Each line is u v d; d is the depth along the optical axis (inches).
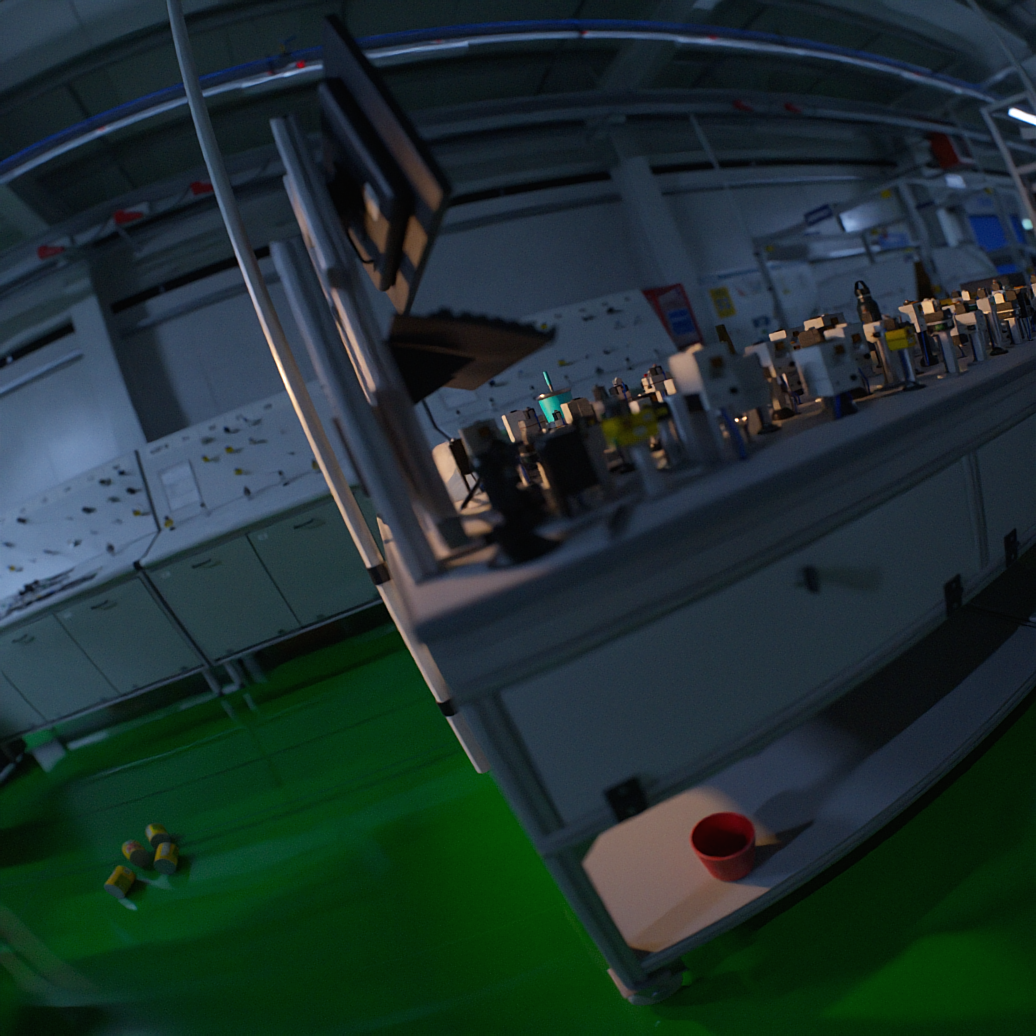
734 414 29.10
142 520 117.04
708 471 27.89
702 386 25.86
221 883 51.14
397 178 22.64
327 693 101.24
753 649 24.05
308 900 46.48
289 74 99.83
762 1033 22.24
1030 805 29.04
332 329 22.50
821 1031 20.62
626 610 21.83
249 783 73.95
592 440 29.31
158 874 54.13
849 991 22.73
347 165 25.18
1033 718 36.90
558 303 232.57
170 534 112.19
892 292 157.08
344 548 114.63
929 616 27.84
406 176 22.33
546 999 30.17
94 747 104.54
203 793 73.70
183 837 62.18
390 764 70.14
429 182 20.67
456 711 43.43
